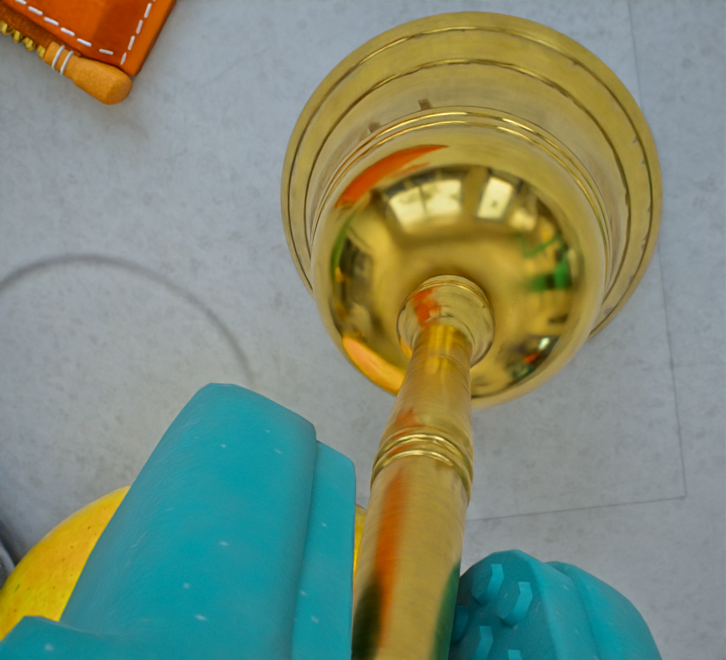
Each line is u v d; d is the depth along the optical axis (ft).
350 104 0.467
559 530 0.584
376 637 0.169
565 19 0.473
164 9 0.491
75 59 0.496
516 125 0.397
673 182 0.495
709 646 0.600
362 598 0.183
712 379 0.532
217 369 0.577
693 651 0.603
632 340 0.531
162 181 0.537
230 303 0.559
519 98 0.424
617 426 0.552
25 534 0.647
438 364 0.288
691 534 0.571
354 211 0.373
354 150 0.414
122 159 0.535
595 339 0.534
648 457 0.556
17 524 0.645
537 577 0.189
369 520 0.212
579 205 0.375
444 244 0.353
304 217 0.491
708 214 0.498
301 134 0.499
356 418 0.575
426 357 0.296
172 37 0.505
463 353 0.309
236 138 0.521
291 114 0.511
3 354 0.595
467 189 0.357
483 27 0.465
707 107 0.478
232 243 0.544
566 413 0.553
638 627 0.189
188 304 0.563
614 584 0.593
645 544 0.579
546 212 0.361
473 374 0.372
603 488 0.568
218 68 0.508
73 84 0.523
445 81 0.436
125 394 0.593
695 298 0.516
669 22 0.466
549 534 0.586
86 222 0.553
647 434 0.551
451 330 0.321
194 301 0.562
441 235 0.353
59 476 0.625
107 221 0.551
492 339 0.346
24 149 0.542
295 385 0.573
